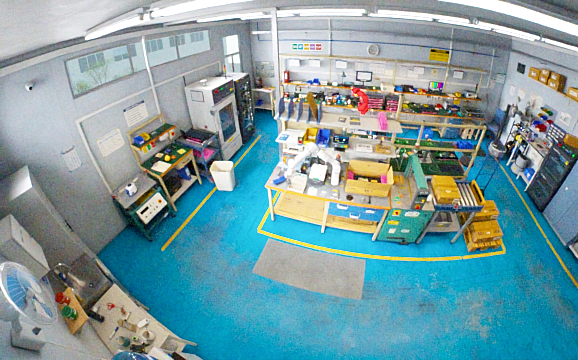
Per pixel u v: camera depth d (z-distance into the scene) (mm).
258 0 1561
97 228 1867
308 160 2776
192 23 3768
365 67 5212
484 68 3910
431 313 1091
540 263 825
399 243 2039
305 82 5776
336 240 2406
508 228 1594
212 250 2278
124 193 2220
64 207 1446
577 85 1227
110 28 1145
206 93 3521
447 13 1777
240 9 2407
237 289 1766
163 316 1237
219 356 931
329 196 2247
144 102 2895
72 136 1728
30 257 464
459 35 3969
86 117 1924
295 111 2725
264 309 1534
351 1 1747
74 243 1075
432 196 1970
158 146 3156
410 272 1705
